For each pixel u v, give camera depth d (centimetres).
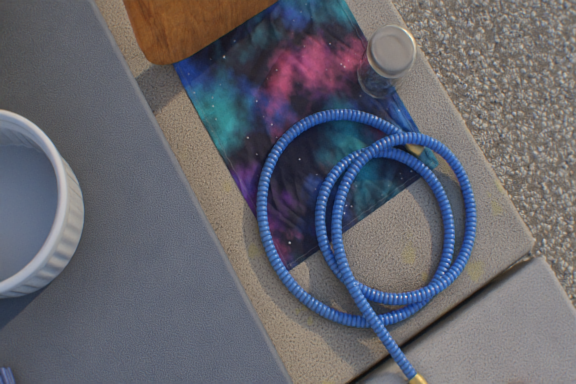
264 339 35.5
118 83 37.8
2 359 34.4
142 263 35.8
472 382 75.2
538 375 75.9
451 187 79.7
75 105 37.3
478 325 76.6
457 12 139.7
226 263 36.2
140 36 68.5
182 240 36.2
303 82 81.0
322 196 76.9
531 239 79.4
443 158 78.6
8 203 35.2
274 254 75.3
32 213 35.2
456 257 78.0
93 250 35.8
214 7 73.3
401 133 77.4
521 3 141.2
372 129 80.4
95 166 36.7
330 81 81.2
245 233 76.9
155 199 36.6
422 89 81.9
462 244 78.4
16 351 34.5
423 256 77.8
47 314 35.0
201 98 79.7
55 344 34.7
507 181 133.0
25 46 37.8
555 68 138.7
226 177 78.0
